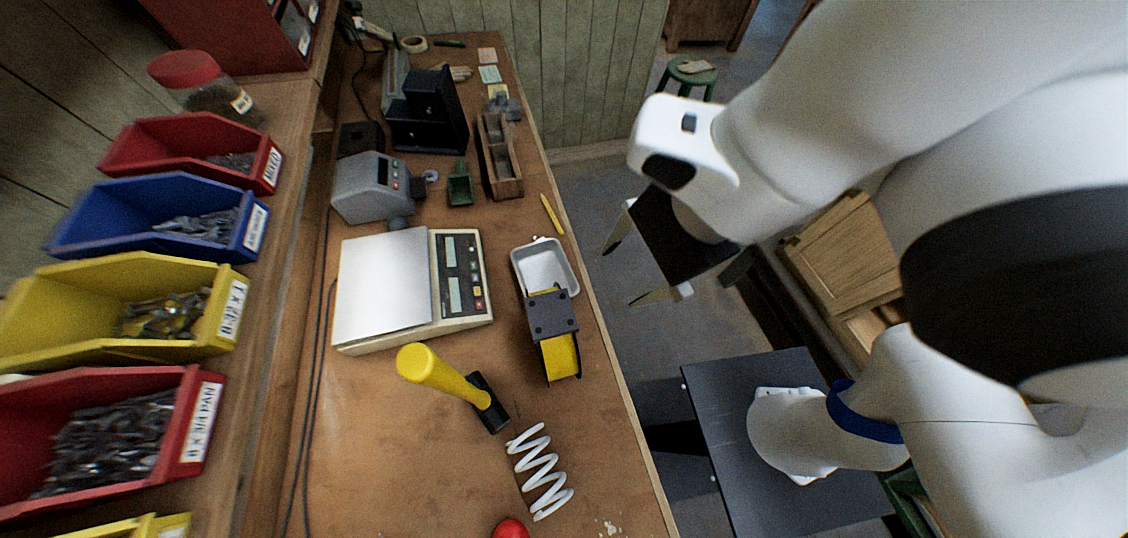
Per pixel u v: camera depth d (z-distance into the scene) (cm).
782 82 15.0
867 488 60.5
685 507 128.4
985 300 11.3
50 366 27.0
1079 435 28.3
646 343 163.3
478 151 100.3
